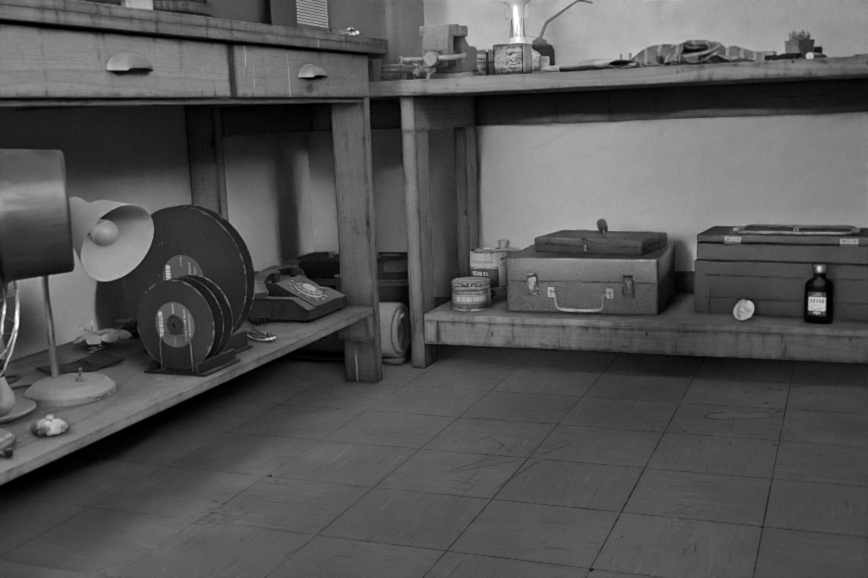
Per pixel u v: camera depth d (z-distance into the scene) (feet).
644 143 9.828
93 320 7.992
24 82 4.828
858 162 9.184
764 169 9.479
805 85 9.105
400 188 10.809
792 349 8.014
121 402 5.956
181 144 8.998
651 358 9.221
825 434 6.948
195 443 7.303
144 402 5.936
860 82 8.942
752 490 6.003
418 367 9.189
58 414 5.759
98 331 7.398
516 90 8.339
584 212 10.150
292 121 10.530
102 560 5.396
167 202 8.831
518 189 10.351
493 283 9.521
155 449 7.204
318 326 7.901
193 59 6.073
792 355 8.021
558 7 9.900
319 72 7.361
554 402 7.963
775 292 8.357
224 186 9.052
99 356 7.034
